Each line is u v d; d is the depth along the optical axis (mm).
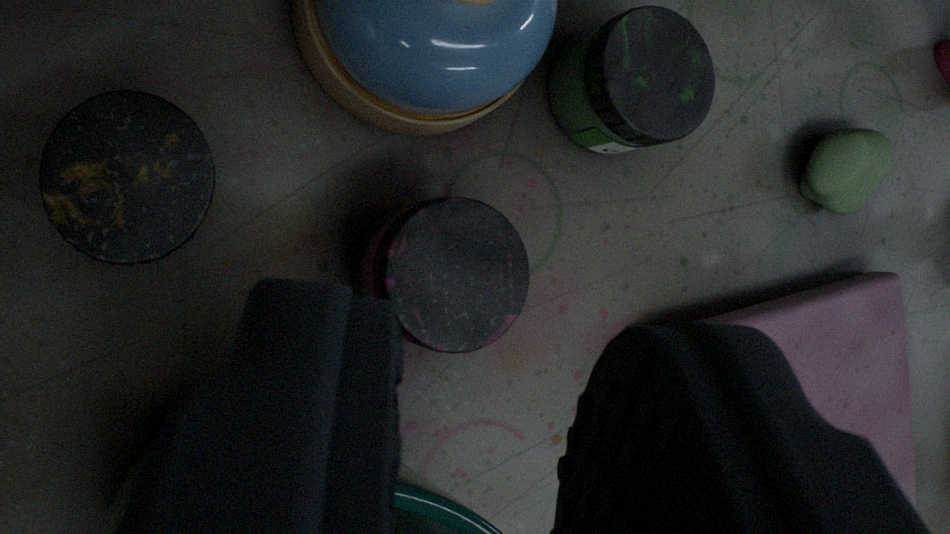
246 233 223
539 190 256
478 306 211
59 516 204
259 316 51
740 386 52
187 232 183
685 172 278
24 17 198
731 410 51
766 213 292
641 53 228
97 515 208
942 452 337
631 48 227
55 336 204
